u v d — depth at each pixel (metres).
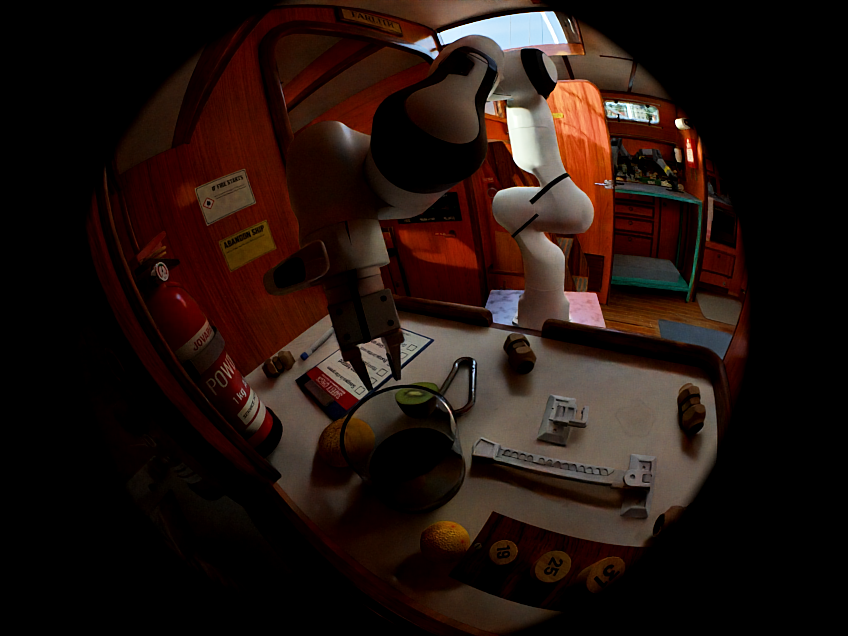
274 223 0.524
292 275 0.231
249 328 0.518
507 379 0.366
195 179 0.358
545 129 0.420
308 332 0.623
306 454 0.322
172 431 0.168
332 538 0.212
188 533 0.155
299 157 0.222
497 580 0.109
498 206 0.585
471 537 0.193
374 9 0.487
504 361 0.399
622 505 0.158
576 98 1.094
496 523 0.152
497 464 0.259
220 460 0.210
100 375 0.107
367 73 0.896
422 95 0.161
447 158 0.178
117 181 0.178
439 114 0.161
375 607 0.117
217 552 0.153
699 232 1.115
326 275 0.237
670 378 0.254
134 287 0.142
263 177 0.475
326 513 0.241
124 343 0.131
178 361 0.186
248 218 0.473
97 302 0.105
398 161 0.182
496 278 1.456
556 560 0.092
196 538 0.162
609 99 1.377
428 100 0.160
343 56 0.718
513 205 0.552
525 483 0.228
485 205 1.306
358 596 0.127
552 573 0.085
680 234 1.490
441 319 0.542
